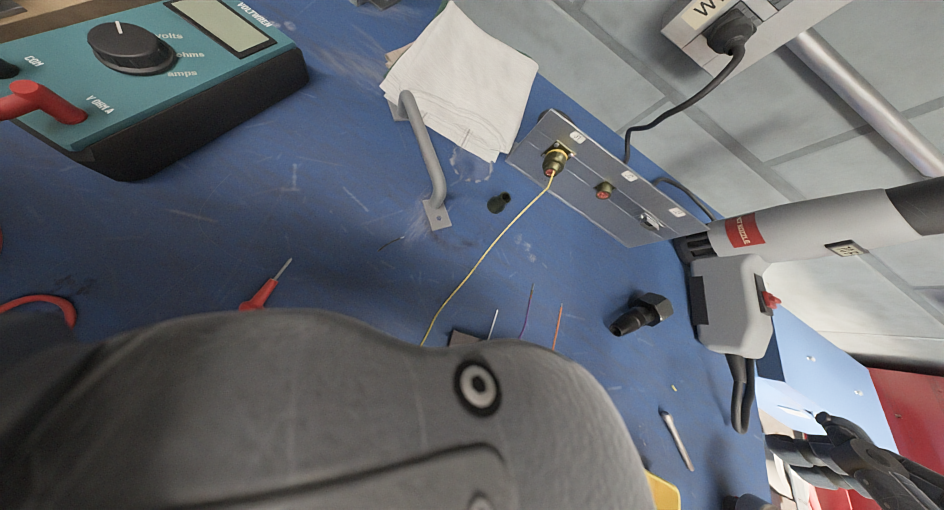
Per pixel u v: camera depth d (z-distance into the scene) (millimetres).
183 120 156
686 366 273
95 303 134
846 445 134
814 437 158
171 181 165
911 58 229
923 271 367
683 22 242
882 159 291
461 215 237
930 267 358
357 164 217
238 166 183
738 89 299
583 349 233
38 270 131
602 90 367
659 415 238
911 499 114
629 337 259
